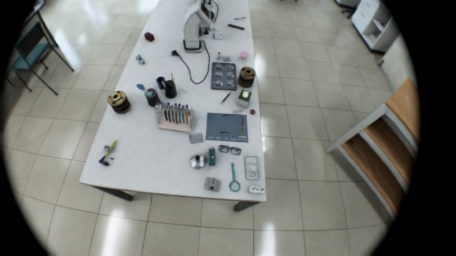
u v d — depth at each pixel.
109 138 1.074
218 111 1.206
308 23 3.244
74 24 2.997
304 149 1.914
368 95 2.374
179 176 0.978
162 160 1.019
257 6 3.456
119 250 1.374
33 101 2.098
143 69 1.378
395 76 2.365
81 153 1.787
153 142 1.073
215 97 1.265
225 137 1.105
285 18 3.276
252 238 1.472
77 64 2.453
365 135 1.412
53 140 1.842
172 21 1.731
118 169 0.981
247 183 0.973
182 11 1.836
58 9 3.340
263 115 2.118
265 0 3.621
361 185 1.719
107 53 2.581
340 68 2.627
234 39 1.614
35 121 1.950
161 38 1.584
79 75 2.342
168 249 1.405
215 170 1.002
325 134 2.019
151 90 1.176
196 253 1.400
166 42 1.556
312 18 3.361
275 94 2.290
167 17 1.768
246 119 1.178
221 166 1.015
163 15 1.786
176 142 1.079
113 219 1.495
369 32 2.987
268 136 1.981
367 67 2.698
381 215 1.550
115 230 1.451
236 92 1.296
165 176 0.975
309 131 2.031
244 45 1.575
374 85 2.490
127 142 1.066
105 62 2.481
